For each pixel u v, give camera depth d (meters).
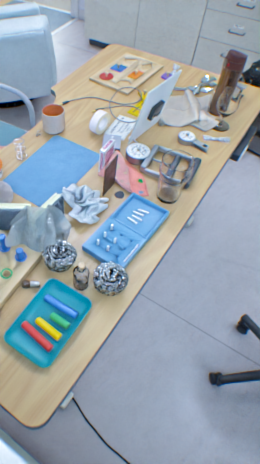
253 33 2.267
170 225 1.006
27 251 0.945
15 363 0.795
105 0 2.756
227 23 2.325
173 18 2.527
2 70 2.078
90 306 0.847
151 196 1.075
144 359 1.509
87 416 1.385
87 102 1.386
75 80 1.488
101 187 1.108
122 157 1.119
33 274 0.933
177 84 1.437
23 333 0.834
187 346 1.531
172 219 1.018
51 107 1.266
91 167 1.161
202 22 2.435
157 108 1.127
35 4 1.888
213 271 1.748
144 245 0.969
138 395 1.422
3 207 0.961
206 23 2.410
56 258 0.899
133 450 1.303
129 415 1.379
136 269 0.926
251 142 2.311
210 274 1.739
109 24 2.879
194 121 1.263
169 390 1.426
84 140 1.248
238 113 1.303
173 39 2.634
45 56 2.032
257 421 1.334
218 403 1.384
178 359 1.500
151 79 1.467
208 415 1.360
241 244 1.834
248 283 1.697
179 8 2.454
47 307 0.871
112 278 0.848
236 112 1.307
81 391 1.444
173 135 1.242
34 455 1.311
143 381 1.454
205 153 1.179
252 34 2.275
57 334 0.808
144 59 1.544
